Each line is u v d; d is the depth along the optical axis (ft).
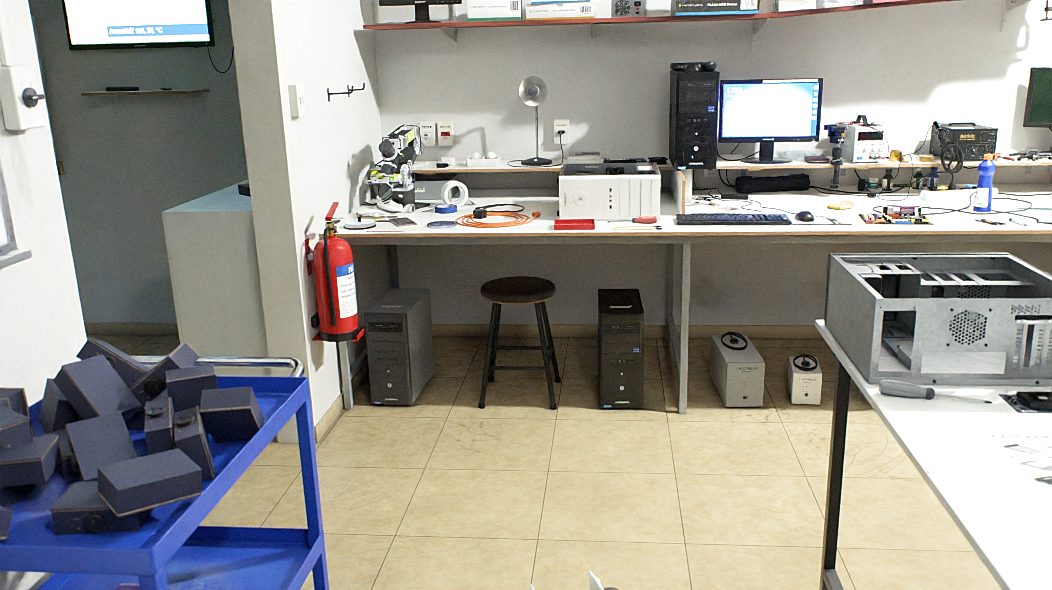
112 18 13.897
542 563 8.472
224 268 10.980
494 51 13.778
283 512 9.528
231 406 4.755
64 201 15.126
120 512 3.985
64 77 14.522
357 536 9.023
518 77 13.855
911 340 6.560
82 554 3.794
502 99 13.972
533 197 13.497
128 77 14.424
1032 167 13.525
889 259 6.735
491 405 12.213
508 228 11.272
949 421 5.189
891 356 6.238
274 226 10.423
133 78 14.421
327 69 11.609
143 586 3.815
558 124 13.891
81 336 6.246
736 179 13.439
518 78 13.859
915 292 6.464
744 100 12.869
